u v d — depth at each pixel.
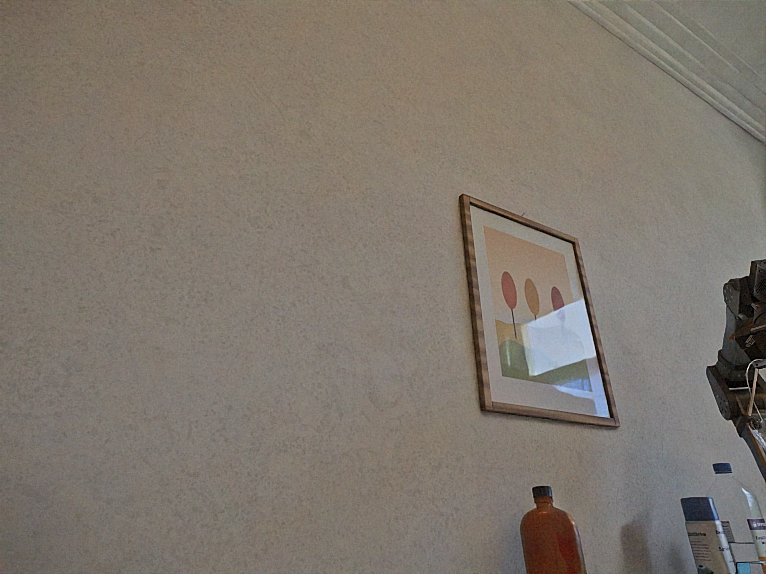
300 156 0.923
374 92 1.119
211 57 0.905
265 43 0.995
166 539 0.573
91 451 0.569
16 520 0.512
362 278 0.883
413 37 1.302
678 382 1.306
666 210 1.721
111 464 0.575
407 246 0.976
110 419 0.592
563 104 1.626
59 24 0.769
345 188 0.951
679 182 1.895
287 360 0.743
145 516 0.572
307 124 0.966
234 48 0.945
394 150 1.074
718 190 2.097
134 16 0.851
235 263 0.763
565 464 0.964
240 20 0.984
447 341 0.930
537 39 1.728
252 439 0.670
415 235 1.001
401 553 0.716
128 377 0.621
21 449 0.537
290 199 0.869
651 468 1.100
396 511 0.738
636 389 1.192
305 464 0.694
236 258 0.767
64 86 0.732
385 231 0.961
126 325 0.644
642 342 1.292
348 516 0.697
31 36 0.736
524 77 1.554
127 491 0.572
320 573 0.647
